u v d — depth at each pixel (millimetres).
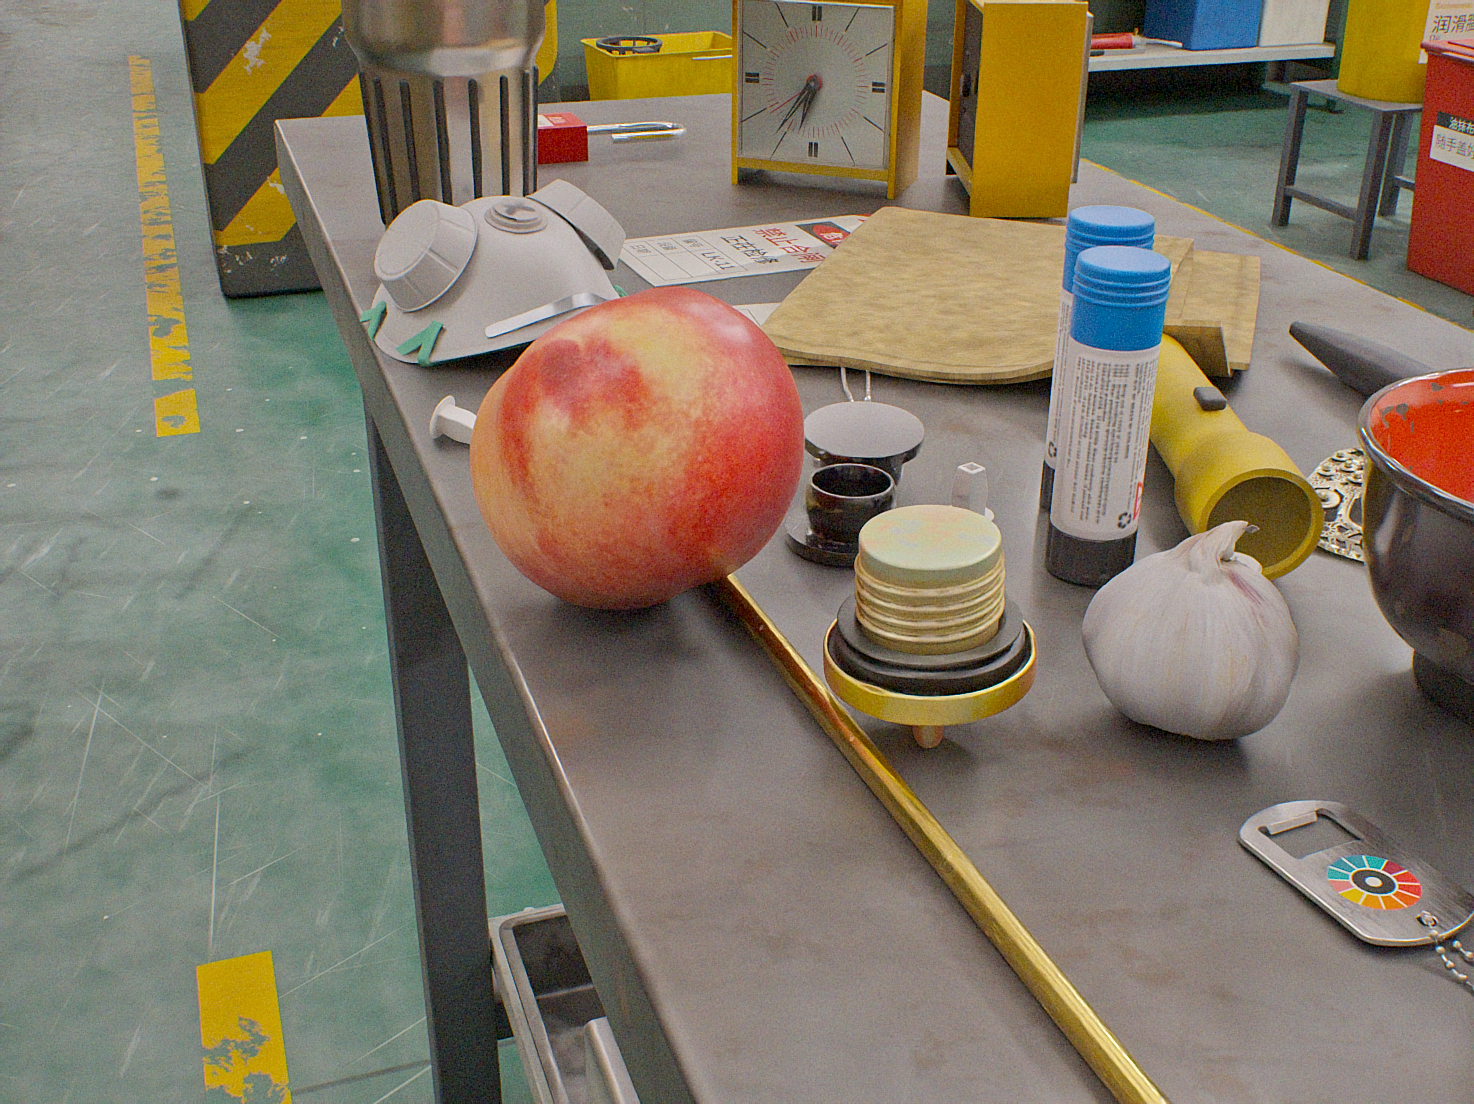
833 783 385
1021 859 359
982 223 782
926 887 350
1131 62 4962
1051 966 318
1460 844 365
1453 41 3472
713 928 338
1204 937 336
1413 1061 305
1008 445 569
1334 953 332
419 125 689
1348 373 615
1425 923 332
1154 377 452
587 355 407
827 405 602
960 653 382
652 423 401
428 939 1251
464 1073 1320
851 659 389
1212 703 381
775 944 333
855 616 400
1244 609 383
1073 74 803
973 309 666
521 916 1204
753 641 445
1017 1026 313
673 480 403
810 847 362
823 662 402
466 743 1187
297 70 3268
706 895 347
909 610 378
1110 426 452
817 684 411
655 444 401
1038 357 618
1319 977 326
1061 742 401
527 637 445
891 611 382
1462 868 358
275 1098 1429
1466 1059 306
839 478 503
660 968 326
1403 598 396
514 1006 1220
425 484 546
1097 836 367
